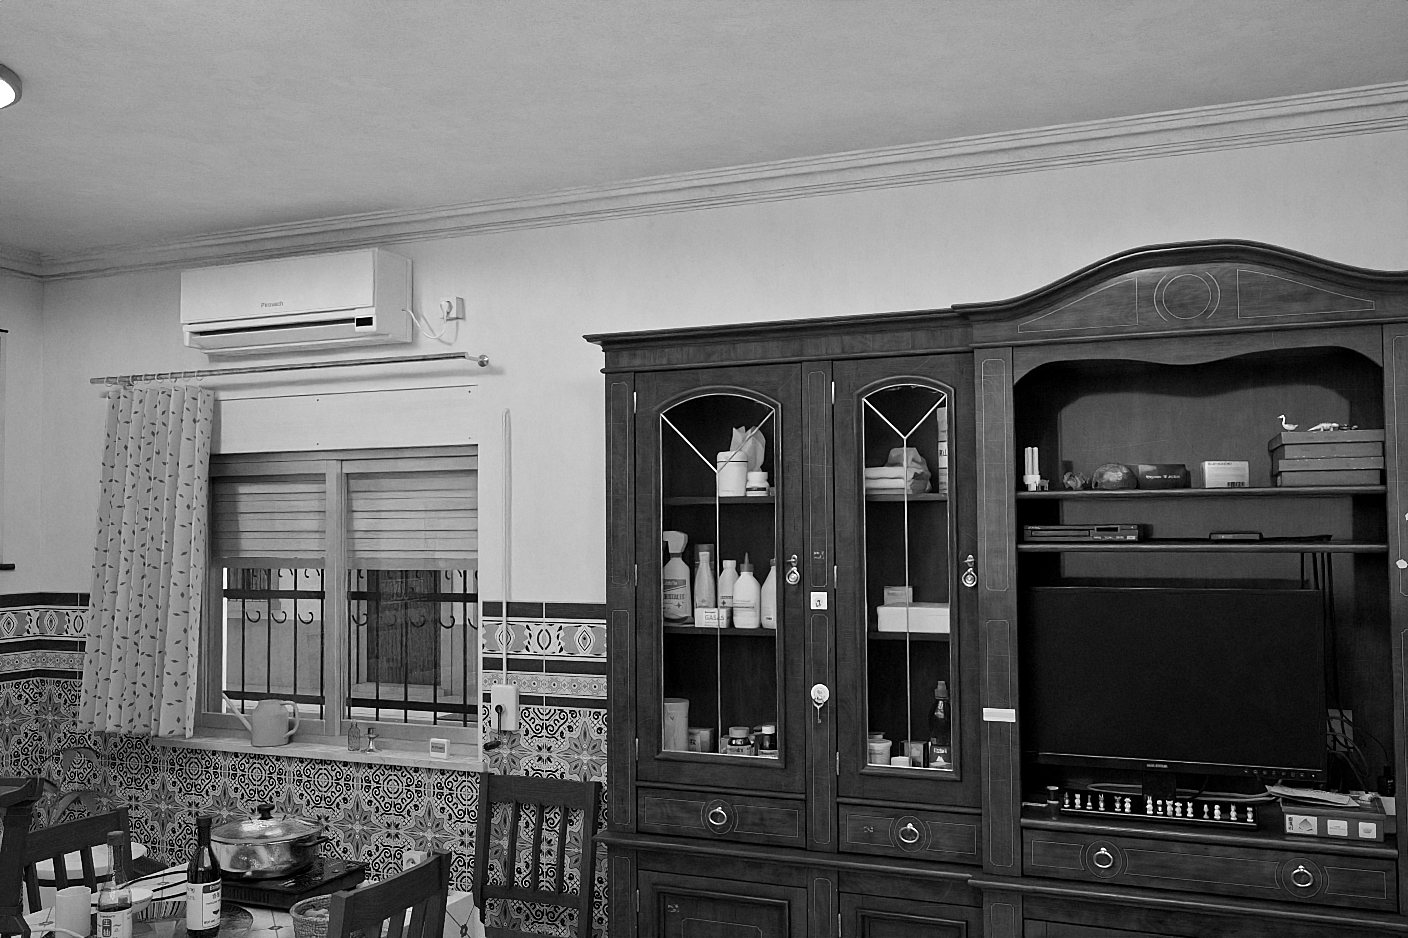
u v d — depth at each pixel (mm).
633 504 3348
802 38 2652
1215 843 2722
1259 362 3126
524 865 3897
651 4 2472
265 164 3545
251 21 2540
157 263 4577
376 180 3718
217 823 4380
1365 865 2614
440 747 4038
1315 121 3086
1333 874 2636
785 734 3161
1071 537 2982
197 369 4497
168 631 4241
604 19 2544
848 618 3111
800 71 2846
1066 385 3305
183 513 4299
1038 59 2784
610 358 3389
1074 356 2879
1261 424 3119
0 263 4621
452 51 2710
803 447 3168
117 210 4047
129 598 4368
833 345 3146
